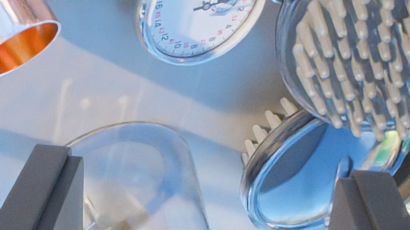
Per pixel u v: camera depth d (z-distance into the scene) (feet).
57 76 1.000
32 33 0.840
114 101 1.070
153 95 1.090
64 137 1.083
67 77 1.008
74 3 0.930
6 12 0.749
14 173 1.097
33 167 0.360
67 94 1.029
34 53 0.842
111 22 0.971
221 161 1.256
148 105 1.101
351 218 0.341
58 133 1.074
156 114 1.120
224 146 1.231
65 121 1.062
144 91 1.078
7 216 0.317
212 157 1.239
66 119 1.060
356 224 0.333
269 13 1.062
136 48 1.017
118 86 1.053
